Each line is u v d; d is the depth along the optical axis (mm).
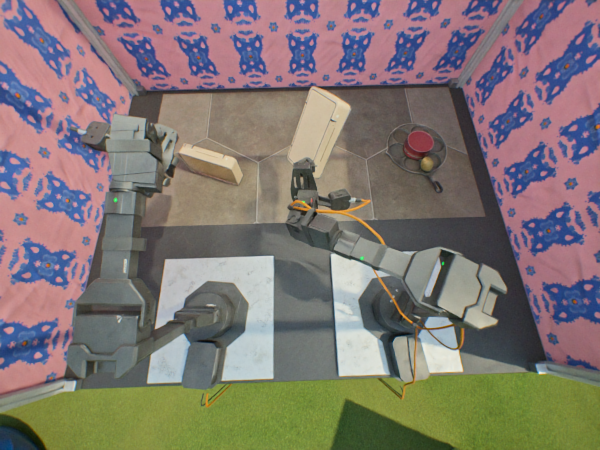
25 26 659
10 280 607
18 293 623
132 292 353
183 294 795
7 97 613
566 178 678
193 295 786
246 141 1001
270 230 881
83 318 347
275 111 1050
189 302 709
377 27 876
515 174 838
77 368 337
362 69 1026
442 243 866
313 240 497
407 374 676
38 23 692
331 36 899
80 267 800
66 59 774
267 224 888
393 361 715
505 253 854
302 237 515
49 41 722
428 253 404
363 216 897
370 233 877
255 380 731
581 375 636
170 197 921
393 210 905
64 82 764
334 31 884
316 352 755
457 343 763
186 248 859
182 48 922
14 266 617
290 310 794
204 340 744
